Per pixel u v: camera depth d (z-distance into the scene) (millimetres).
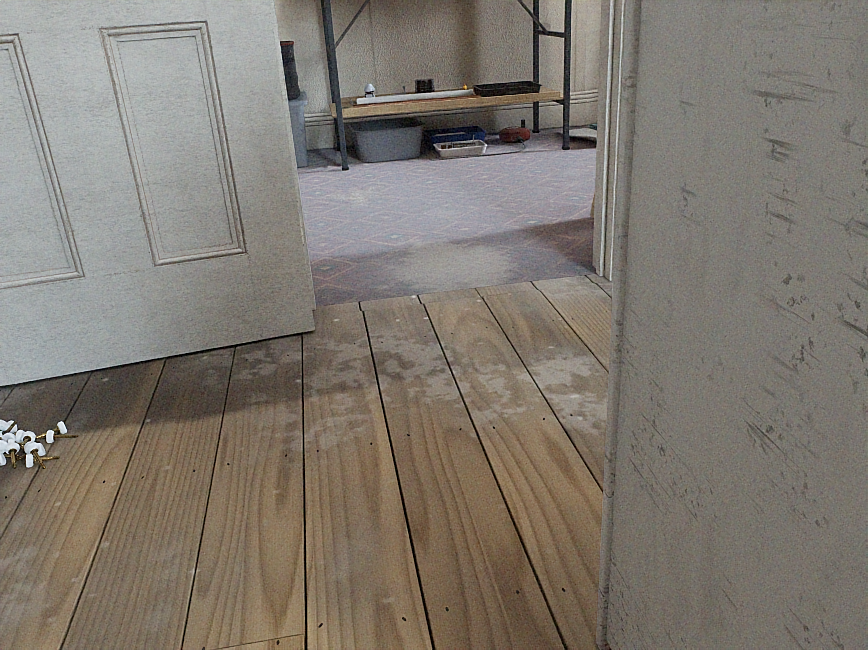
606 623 854
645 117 594
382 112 3339
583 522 1084
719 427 537
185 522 1136
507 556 1028
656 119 575
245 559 1053
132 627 949
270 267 1656
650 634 722
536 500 1136
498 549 1042
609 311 1770
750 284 474
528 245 2254
